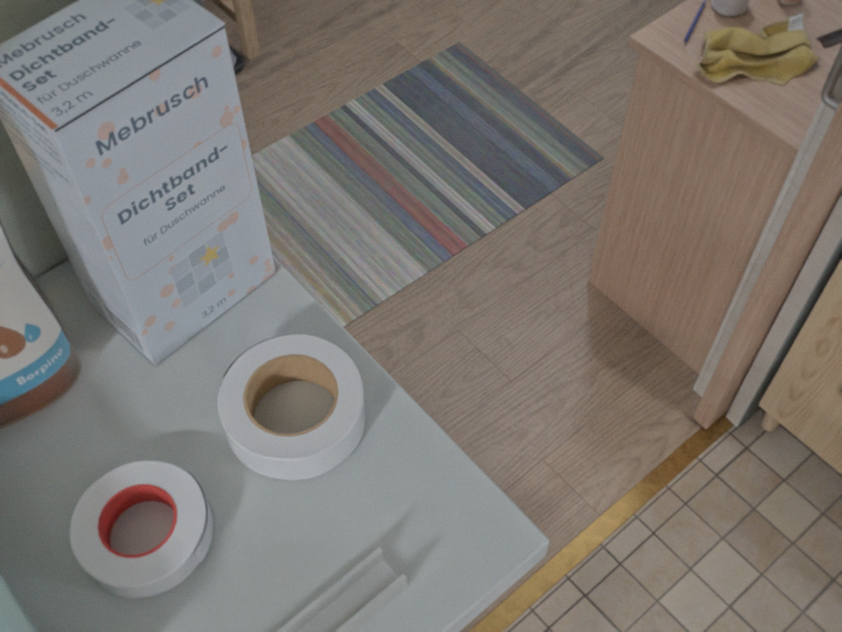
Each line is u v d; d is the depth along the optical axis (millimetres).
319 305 466
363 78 2874
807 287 1789
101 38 349
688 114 1845
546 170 2659
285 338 432
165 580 380
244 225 435
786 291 1831
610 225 2244
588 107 2802
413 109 2794
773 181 1769
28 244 462
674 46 1811
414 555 396
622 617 1976
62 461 421
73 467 419
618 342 2349
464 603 385
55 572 393
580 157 2686
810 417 2019
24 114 337
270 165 2674
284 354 427
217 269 440
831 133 1474
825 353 1875
